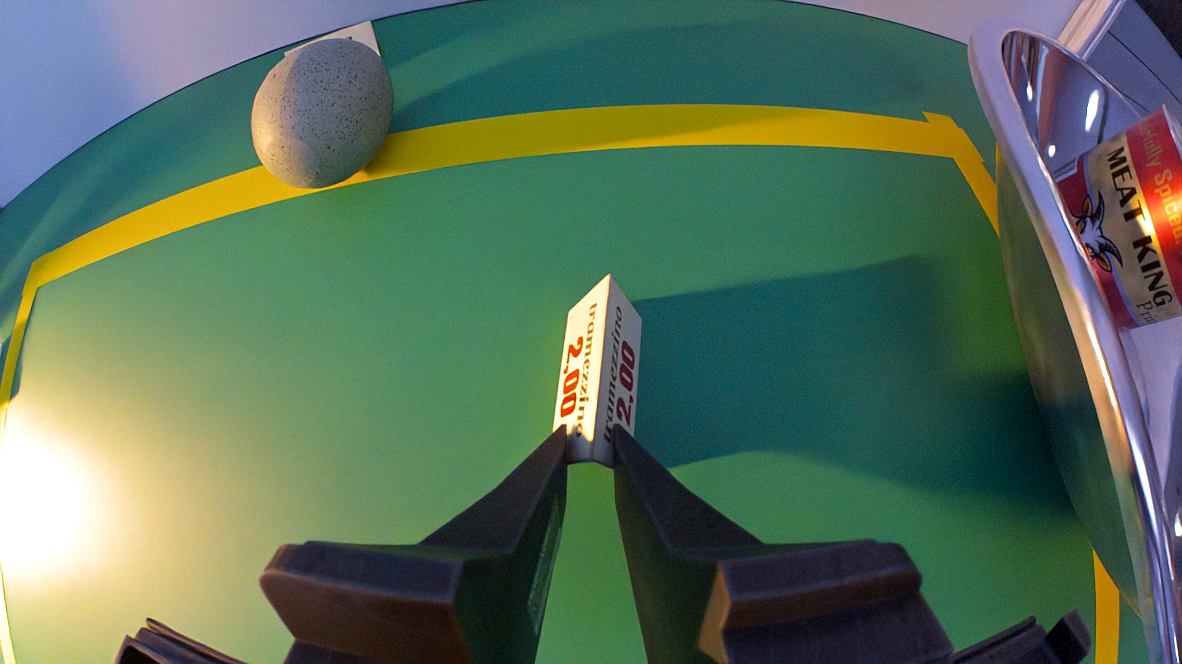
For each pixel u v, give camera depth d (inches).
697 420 5.50
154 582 4.07
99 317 5.74
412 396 5.51
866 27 10.12
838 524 4.98
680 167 7.16
